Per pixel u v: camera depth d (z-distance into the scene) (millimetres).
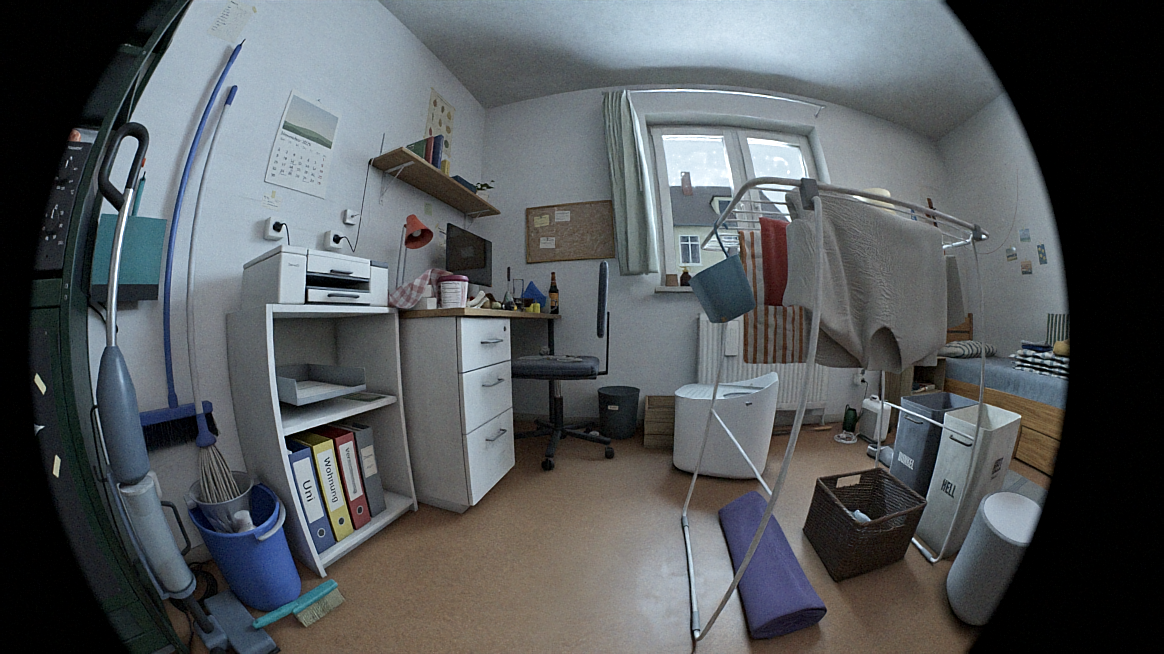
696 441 1291
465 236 1757
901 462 626
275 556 463
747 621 469
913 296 379
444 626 539
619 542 898
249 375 609
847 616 333
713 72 1592
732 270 597
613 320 2088
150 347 396
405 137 1433
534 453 1697
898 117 1097
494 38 1426
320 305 722
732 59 1398
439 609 594
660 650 454
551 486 1317
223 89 434
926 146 1071
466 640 504
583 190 2087
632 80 1857
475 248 1870
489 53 1570
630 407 1853
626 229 1837
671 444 1666
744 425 1158
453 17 1188
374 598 584
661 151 2039
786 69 1297
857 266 430
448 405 1045
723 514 910
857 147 1410
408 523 974
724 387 1522
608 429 1889
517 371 1532
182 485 442
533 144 2164
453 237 1643
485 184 2074
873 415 1191
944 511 329
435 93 1606
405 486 1063
